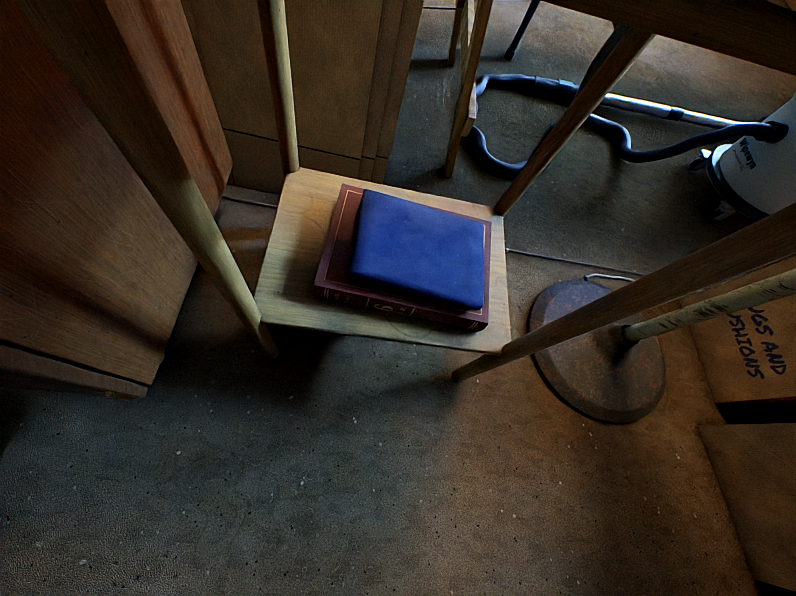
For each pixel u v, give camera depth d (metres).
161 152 0.184
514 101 1.102
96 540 0.502
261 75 0.576
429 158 0.931
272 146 0.684
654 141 1.162
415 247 0.474
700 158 1.103
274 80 0.419
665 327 0.626
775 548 0.635
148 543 0.511
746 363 0.752
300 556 0.538
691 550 0.662
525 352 0.460
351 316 0.483
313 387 0.638
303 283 0.488
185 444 0.565
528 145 1.033
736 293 0.521
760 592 0.657
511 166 0.937
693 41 0.119
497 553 0.594
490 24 1.247
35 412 0.545
